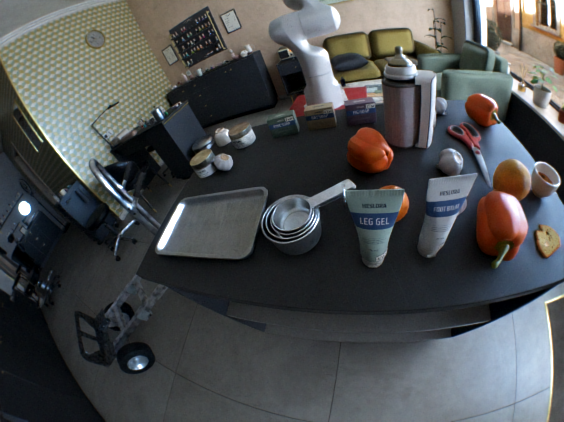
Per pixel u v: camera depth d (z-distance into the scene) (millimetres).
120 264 1719
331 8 488
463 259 215
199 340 1017
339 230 317
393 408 539
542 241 159
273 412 668
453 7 1353
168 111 1965
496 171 228
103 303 1428
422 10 1587
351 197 191
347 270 271
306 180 418
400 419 491
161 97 2901
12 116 1039
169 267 378
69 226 3342
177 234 432
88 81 1667
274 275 302
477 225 211
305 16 514
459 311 412
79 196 1706
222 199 452
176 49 2491
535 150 819
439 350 630
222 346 964
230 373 849
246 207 415
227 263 343
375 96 1368
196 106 3020
